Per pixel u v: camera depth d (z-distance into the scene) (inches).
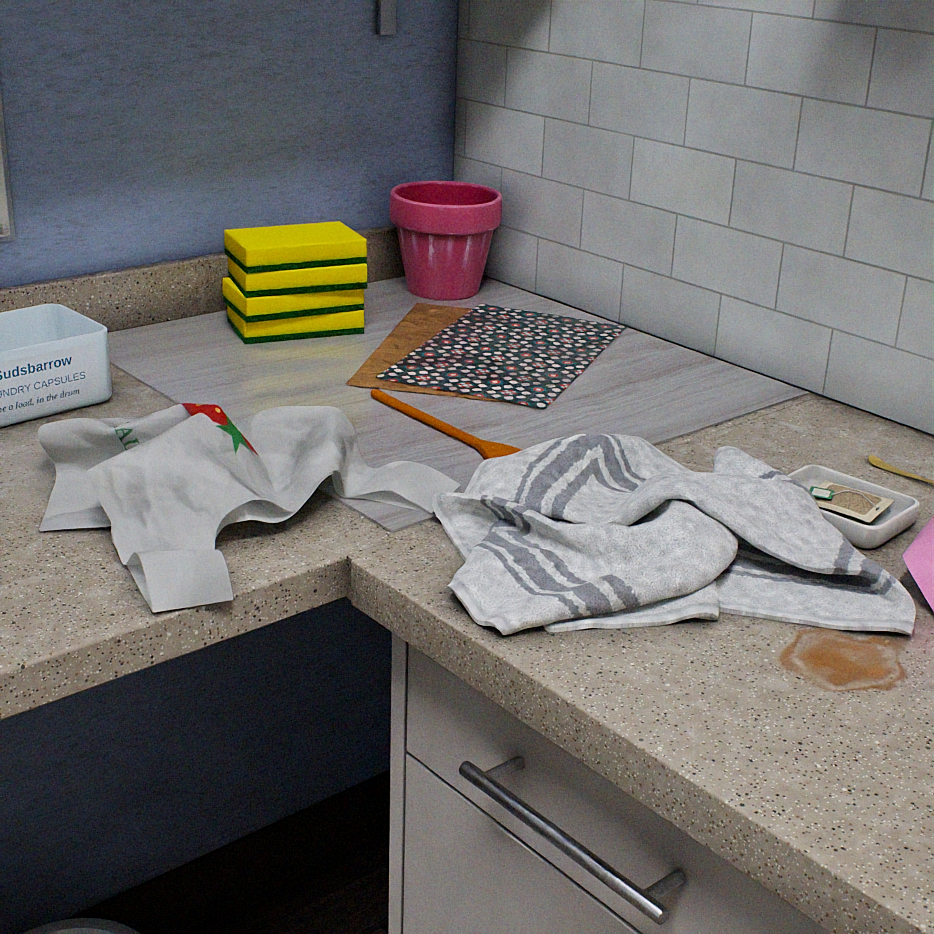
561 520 42.91
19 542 41.61
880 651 37.42
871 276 52.79
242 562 40.92
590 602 37.68
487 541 41.07
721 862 33.97
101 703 67.60
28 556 40.79
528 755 39.28
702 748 32.94
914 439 52.01
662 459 47.98
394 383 55.27
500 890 42.16
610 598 37.89
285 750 77.11
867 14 50.21
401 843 46.28
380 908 78.13
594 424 52.03
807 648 37.44
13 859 67.25
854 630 38.44
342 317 60.51
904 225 51.13
